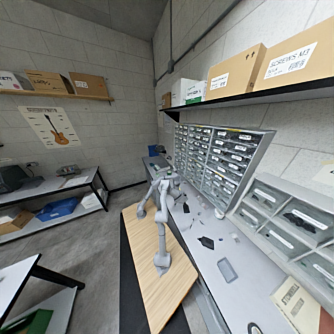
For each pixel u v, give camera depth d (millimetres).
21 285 558
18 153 1368
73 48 1195
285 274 581
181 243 860
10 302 505
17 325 717
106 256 1289
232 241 735
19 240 1455
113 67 1428
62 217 1609
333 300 375
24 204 1660
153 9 1035
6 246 1387
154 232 834
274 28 418
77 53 1225
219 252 675
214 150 697
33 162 1450
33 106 1247
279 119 466
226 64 438
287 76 292
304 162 428
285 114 446
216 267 608
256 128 555
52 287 1054
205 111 857
